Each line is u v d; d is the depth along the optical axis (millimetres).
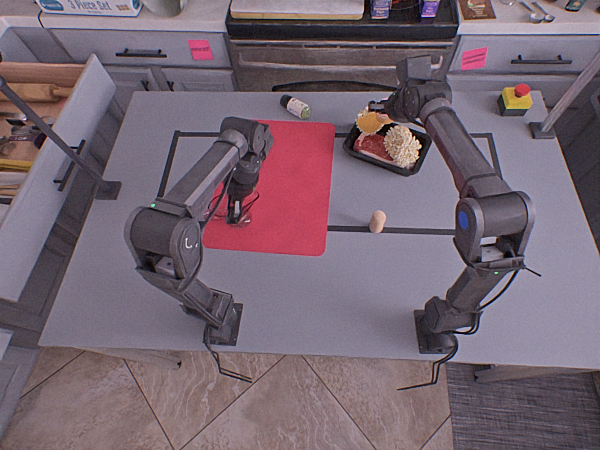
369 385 1477
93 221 988
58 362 1573
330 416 1431
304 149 1072
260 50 1240
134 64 1381
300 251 917
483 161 528
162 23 1197
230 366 1534
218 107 1171
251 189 782
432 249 907
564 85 1307
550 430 1379
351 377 1494
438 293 854
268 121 1130
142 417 1459
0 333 877
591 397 1426
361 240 927
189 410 1463
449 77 1315
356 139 1082
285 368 1521
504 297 844
